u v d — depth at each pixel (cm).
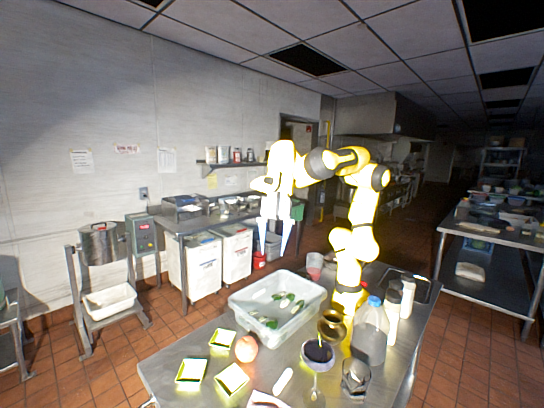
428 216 628.9
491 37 227.0
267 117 371.9
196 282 241.2
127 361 185.3
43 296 210.7
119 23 216.5
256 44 253.7
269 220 417.0
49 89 191.7
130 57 227.9
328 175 69.9
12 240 190.6
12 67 175.7
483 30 214.6
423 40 234.7
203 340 95.2
